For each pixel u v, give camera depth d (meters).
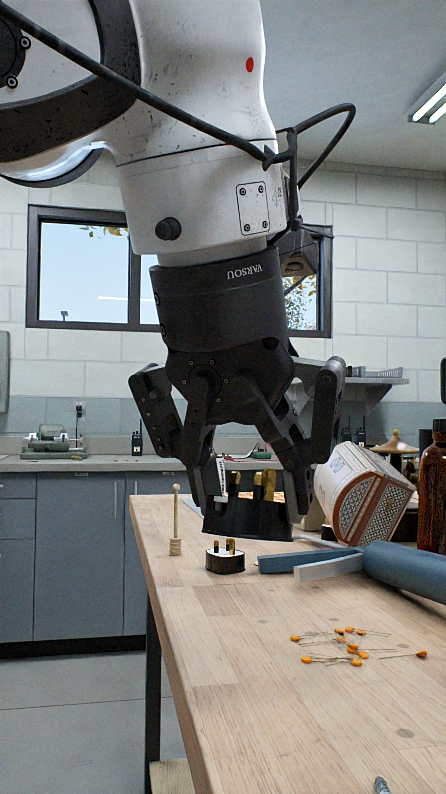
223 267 0.306
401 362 3.697
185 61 0.271
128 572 2.764
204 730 0.410
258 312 0.319
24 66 0.251
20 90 0.253
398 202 3.740
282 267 0.458
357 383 3.302
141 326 3.437
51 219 3.429
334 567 0.761
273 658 0.534
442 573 0.626
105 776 1.842
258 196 0.298
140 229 0.309
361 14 2.332
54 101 0.256
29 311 3.325
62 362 3.322
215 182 0.287
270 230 0.307
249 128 0.289
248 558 0.911
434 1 2.255
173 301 0.320
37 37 0.226
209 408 0.365
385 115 3.107
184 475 2.831
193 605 0.682
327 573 0.756
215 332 0.317
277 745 0.392
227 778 0.356
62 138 0.274
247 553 0.945
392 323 3.698
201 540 1.041
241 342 0.320
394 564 0.713
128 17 0.260
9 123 0.260
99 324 3.393
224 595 0.721
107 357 3.368
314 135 3.334
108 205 3.406
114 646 2.816
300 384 3.452
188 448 0.381
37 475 2.709
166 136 0.283
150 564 0.870
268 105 3.018
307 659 0.525
